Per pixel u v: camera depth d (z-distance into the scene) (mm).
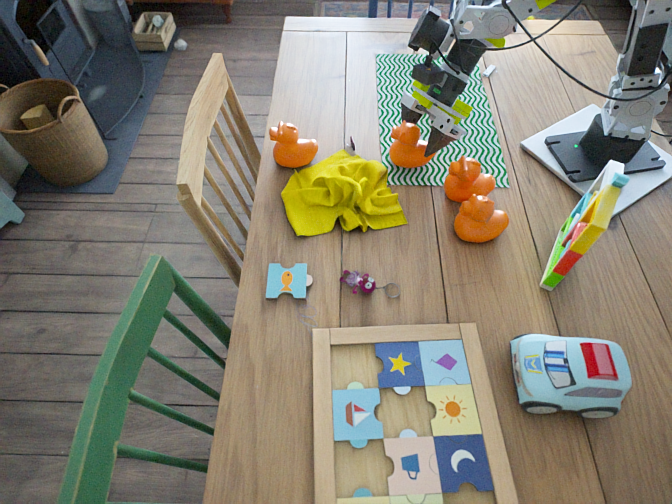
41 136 1594
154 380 1391
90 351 1445
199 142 798
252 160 1141
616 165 636
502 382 644
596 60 1093
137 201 1805
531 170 883
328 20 1199
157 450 1277
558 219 813
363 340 668
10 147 1819
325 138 936
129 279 1598
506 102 1002
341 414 608
